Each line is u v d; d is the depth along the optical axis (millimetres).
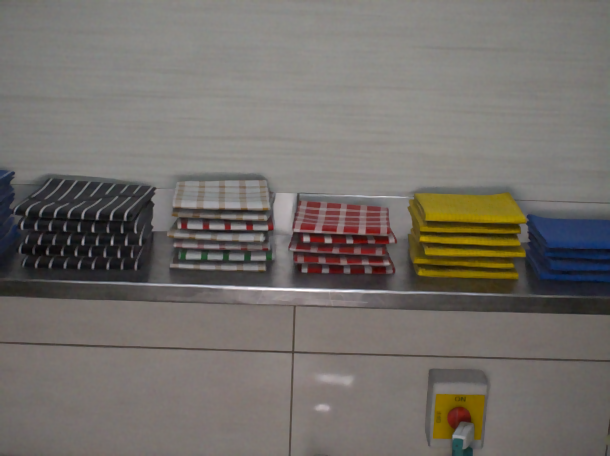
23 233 1879
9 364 1997
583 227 1781
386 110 1871
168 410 2020
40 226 1664
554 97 1865
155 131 1881
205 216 1684
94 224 1673
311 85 1860
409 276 1713
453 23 1832
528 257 1826
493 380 2003
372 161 1895
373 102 1868
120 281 1642
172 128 1880
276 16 1829
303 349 1988
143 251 1747
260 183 1807
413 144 1887
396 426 2028
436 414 1940
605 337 1981
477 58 1847
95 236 1680
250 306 1966
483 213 1695
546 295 1644
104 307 1967
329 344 1985
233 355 1991
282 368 1998
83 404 2017
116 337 1982
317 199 1913
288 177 1903
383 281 1684
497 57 1847
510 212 1708
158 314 1970
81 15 1829
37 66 1852
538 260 1780
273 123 1877
